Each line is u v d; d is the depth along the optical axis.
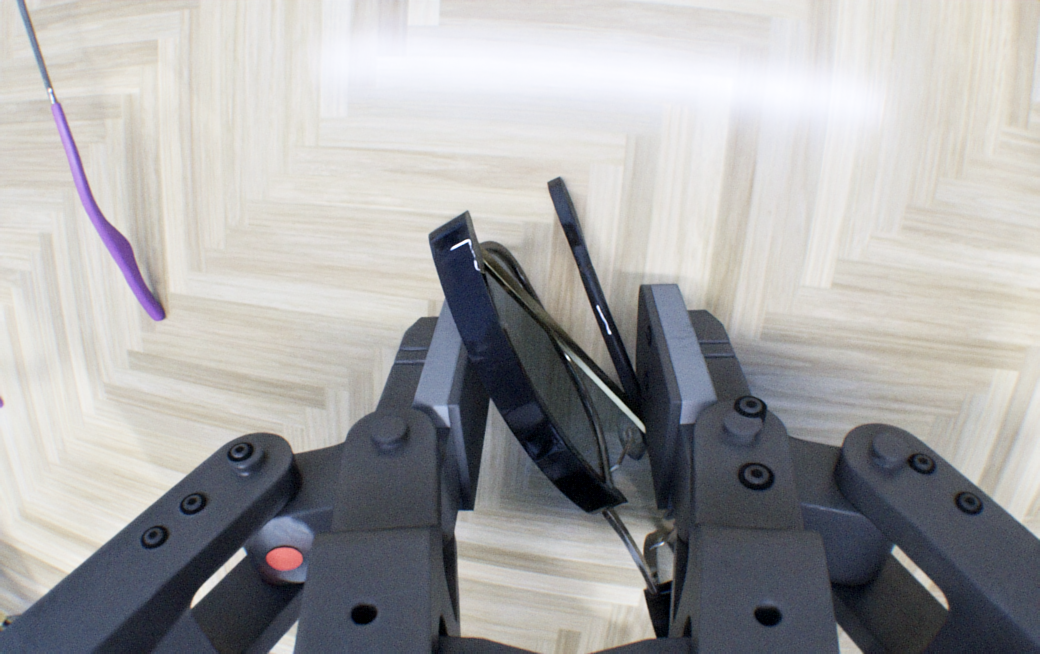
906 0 0.096
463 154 0.126
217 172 0.140
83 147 0.147
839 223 0.112
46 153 0.151
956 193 0.104
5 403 0.188
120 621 0.055
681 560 0.079
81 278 0.160
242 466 0.073
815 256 0.115
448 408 0.085
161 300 0.155
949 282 0.110
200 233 0.146
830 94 0.106
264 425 0.159
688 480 0.077
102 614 0.055
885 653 0.061
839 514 0.066
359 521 0.066
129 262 0.142
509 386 0.093
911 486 0.060
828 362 0.121
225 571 0.183
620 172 0.120
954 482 0.060
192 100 0.136
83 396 0.175
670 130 0.115
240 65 0.131
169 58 0.134
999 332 0.109
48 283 0.165
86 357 0.169
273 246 0.142
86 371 0.171
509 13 0.115
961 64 0.097
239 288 0.148
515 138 0.122
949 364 0.114
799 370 0.123
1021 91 0.095
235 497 0.071
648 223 0.122
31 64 0.144
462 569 0.159
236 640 0.073
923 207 0.107
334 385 0.150
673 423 0.083
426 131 0.126
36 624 0.053
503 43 0.117
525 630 0.161
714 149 0.114
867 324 0.117
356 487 0.071
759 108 0.110
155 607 0.058
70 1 0.135
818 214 0.113
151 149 0.142
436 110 0.124
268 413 0.158
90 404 0.175
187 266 0.150
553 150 0.122
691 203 0.118
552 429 0.094
